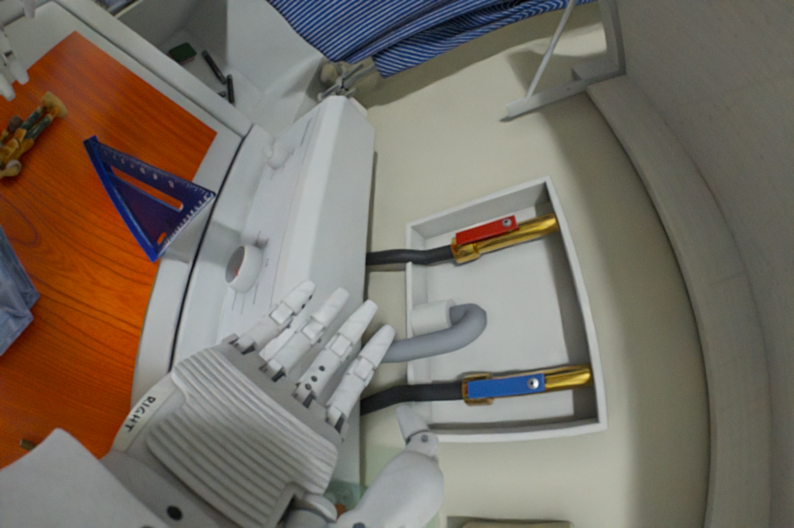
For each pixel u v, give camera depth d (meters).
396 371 0.353
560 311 0.272
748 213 0.138
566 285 0.278
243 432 0.080
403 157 0.514
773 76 0.055
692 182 0.215
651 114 0.264
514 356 0.280
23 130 0.092
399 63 0.493
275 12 0.663
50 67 0.111
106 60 0.192
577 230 0.297
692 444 0.147
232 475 0.062
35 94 0.102
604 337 0.241
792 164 0.066
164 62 0.285
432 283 0.370
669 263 0.226
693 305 0.192
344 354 0.170
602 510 0.168
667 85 0.209
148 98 0.266
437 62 0.603
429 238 0.400
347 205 0.358
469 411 0.280
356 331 0.182
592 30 0.390
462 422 0.279
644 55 0.224
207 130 0.356
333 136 0.369
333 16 0.403
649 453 0.170
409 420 0.128
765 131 0.086
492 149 0.409
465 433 0.242
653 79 0.234
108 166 0.215
